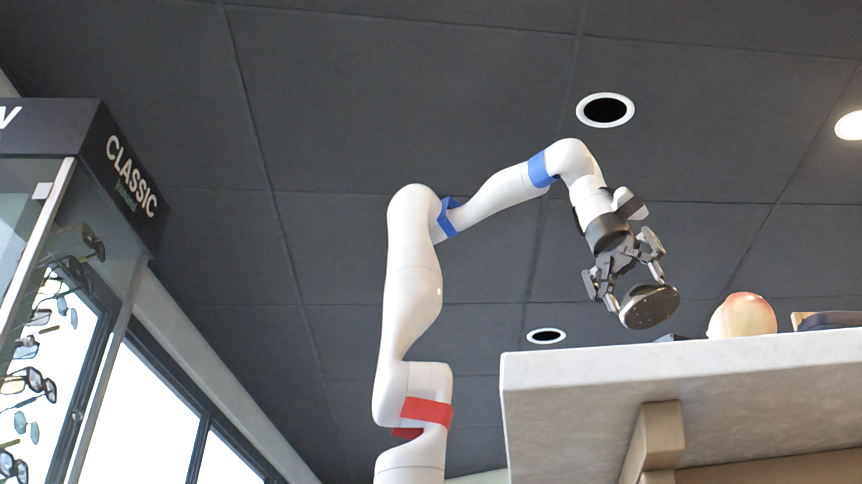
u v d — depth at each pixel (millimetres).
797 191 4211
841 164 4076
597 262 1355
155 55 2713
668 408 875
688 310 5165
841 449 1201
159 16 2586
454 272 4263
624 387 828
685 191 4018
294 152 3256
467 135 3368
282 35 2752
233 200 3437
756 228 4451
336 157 3330
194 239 3617
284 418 5506
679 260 4593
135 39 2641
